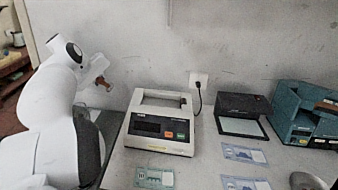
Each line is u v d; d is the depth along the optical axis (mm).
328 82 747
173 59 842
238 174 573
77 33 885
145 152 651
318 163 598
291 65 749
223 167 595
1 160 255
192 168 593
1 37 2423
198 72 826
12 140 283
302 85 627
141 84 934
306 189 518
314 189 514
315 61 724
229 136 712
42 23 901
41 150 271
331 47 691
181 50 817
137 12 785
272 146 666
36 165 259
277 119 711
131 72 916
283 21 688
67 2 829
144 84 931
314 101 620
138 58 876
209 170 586
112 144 814
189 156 616
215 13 725
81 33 881
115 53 890
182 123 645
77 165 276
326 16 653
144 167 594
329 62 715
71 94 363
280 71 768
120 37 849
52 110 309
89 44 898
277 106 717
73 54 614
